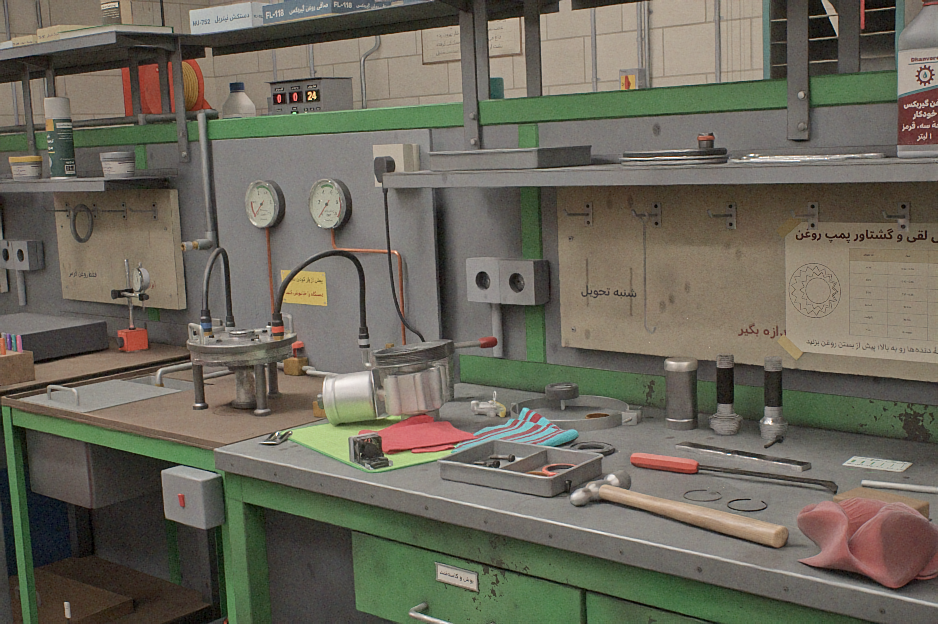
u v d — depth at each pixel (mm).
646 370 2215
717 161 1865
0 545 2676
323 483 1858
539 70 2365
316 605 2935
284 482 1921
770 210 1972
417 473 1826
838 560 1316
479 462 1839
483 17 2438
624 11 5115
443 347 2098
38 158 3244
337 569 2865
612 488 1628
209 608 3126
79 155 3351
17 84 6072
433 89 5879
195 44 3211
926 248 1813
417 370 2099
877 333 1880
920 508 1493
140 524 3401
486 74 2453
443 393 2136
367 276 2607
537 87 2374
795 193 1940
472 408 2221
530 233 2343
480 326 2466
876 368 1890
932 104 1639
